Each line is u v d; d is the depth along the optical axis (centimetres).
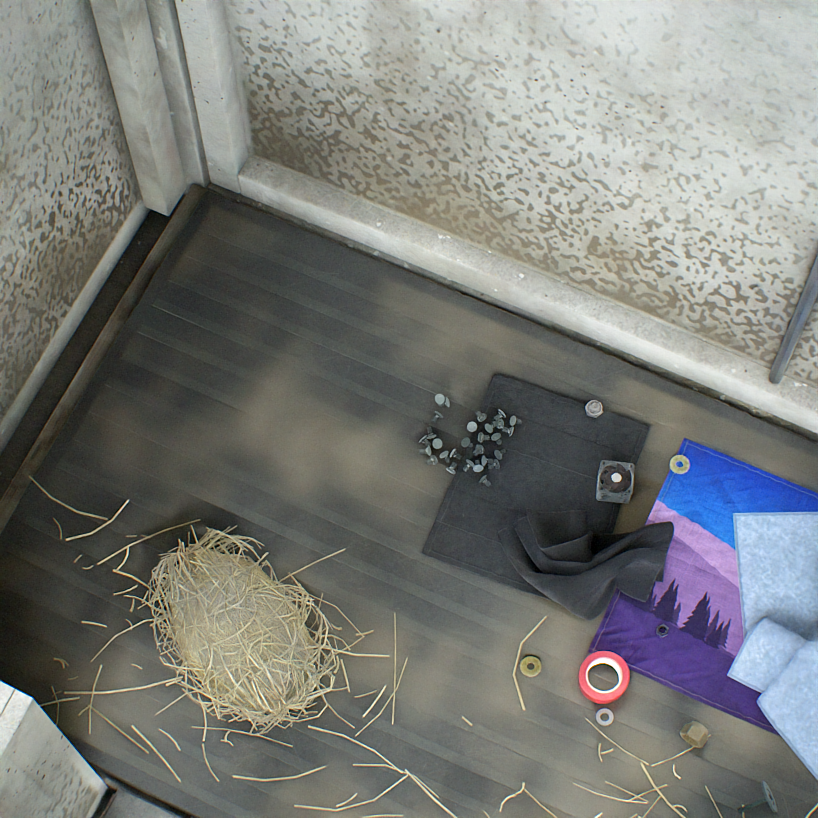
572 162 182.6
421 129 190.5
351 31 179.6
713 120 164.6
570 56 166.2
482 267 207.6
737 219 177.5
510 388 204.8
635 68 163.1
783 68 152.6
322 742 187.5
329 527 198.1
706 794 184.5
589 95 170.5
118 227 215.0
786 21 146.7
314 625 193.2
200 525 198.2
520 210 196.2
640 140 173.3
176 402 204.9
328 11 178.1
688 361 202.7
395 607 194.0
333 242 214.0
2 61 168.0
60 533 197.8
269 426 203.4
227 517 198.7
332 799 184.7
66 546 197.2
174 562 191.9
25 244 191.1
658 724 188.0
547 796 184.6
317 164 208.2
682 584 194.6
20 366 203.5
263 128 206.3
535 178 188.8
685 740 186.5
